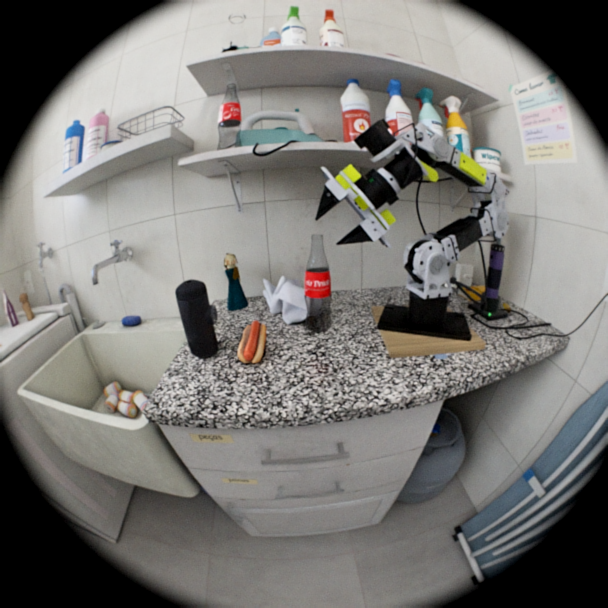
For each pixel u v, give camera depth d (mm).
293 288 600
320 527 580
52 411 283
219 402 332
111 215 618
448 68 517
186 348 481
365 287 815
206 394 347
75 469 415
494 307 533
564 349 393
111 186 580
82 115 421
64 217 568
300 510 486
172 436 342
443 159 360
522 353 371
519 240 563
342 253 766
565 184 319
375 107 596
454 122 486
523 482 365
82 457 355
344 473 423
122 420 315
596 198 230
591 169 216
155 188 618
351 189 406
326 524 569
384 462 425
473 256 816
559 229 386
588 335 306
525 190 483
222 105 415
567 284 384
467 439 824
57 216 556
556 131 274
